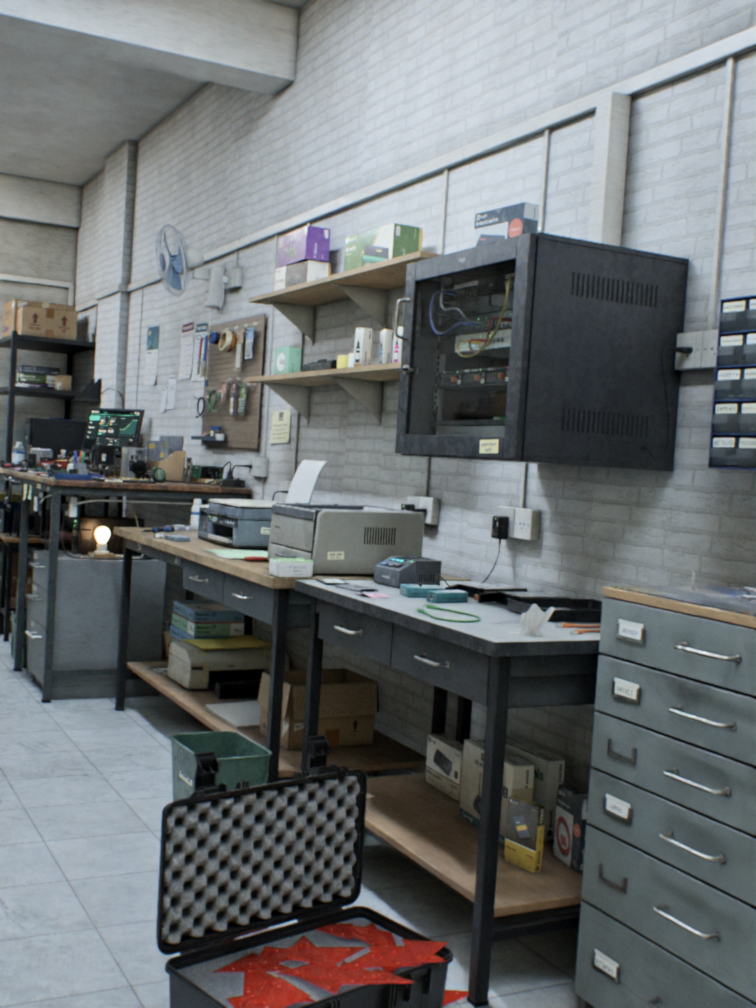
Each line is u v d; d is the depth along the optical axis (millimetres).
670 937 2044
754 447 2237
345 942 2279
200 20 4628
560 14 3143
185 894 2151
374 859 3127
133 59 4693
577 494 2997
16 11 4301
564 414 2512
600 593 2898
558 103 3136
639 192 2819
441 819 2879
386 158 4050
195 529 4777
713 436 2347
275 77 4807
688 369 2617
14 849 3032
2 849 3026
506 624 2489
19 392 7662
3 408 8349
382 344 3727
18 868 2900
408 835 2739
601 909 2217
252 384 5094
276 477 4860
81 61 5653
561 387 2504
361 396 3981
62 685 4811
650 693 2114
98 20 4442
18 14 4305
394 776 3244
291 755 3401
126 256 7093
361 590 2928
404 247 3661
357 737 3570
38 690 4963
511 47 3356
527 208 2764
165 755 4047
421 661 2488
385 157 4057
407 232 3663
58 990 2270
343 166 4370
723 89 2574
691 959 1995
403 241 3658
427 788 3145
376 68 4147
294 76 4830
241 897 2235
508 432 2490
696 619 2014
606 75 2952
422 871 3058
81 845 3093
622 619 2192
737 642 1925
